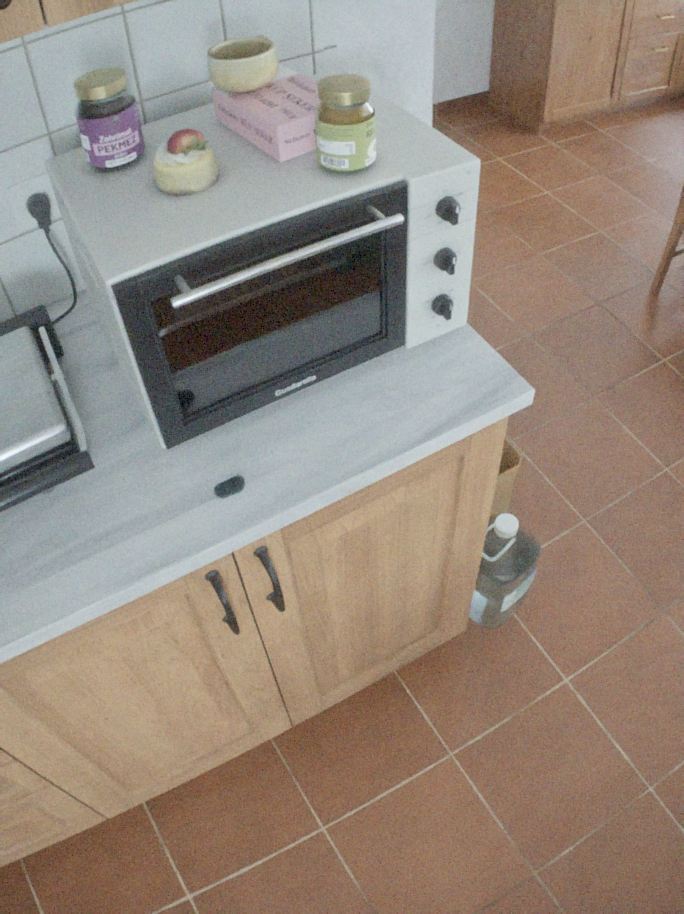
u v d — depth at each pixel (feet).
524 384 3.439
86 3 2.040
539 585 6.050
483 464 3.789
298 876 4.638
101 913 4.424
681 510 6.460
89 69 3.141
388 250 2.998
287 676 4.350
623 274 8.623
